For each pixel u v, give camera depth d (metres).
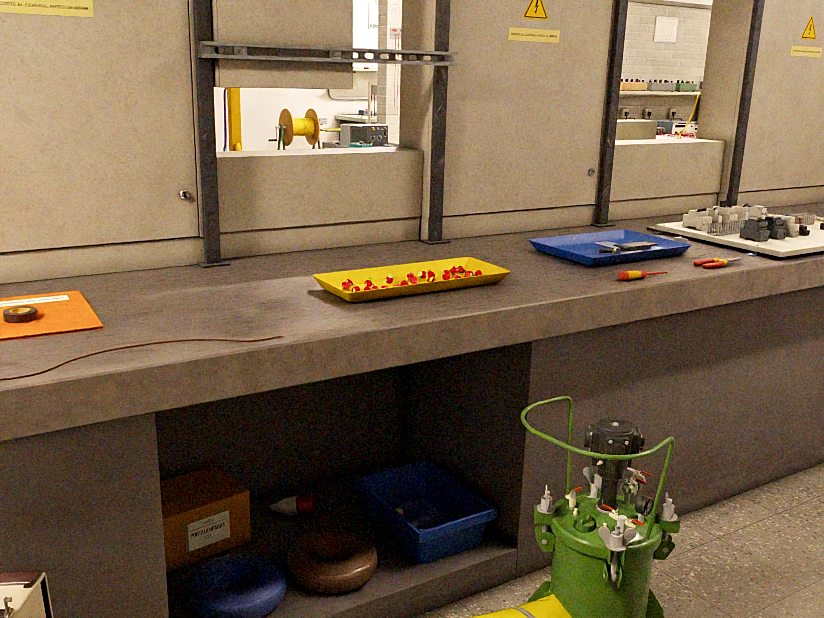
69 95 2.038
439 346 1.904
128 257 2.221
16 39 1.946
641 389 2.445
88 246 2.158
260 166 2.391
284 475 2.597
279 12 2.215
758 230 2.720
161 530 1.722
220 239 2.388
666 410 2.535
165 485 2.300
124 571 1.700
